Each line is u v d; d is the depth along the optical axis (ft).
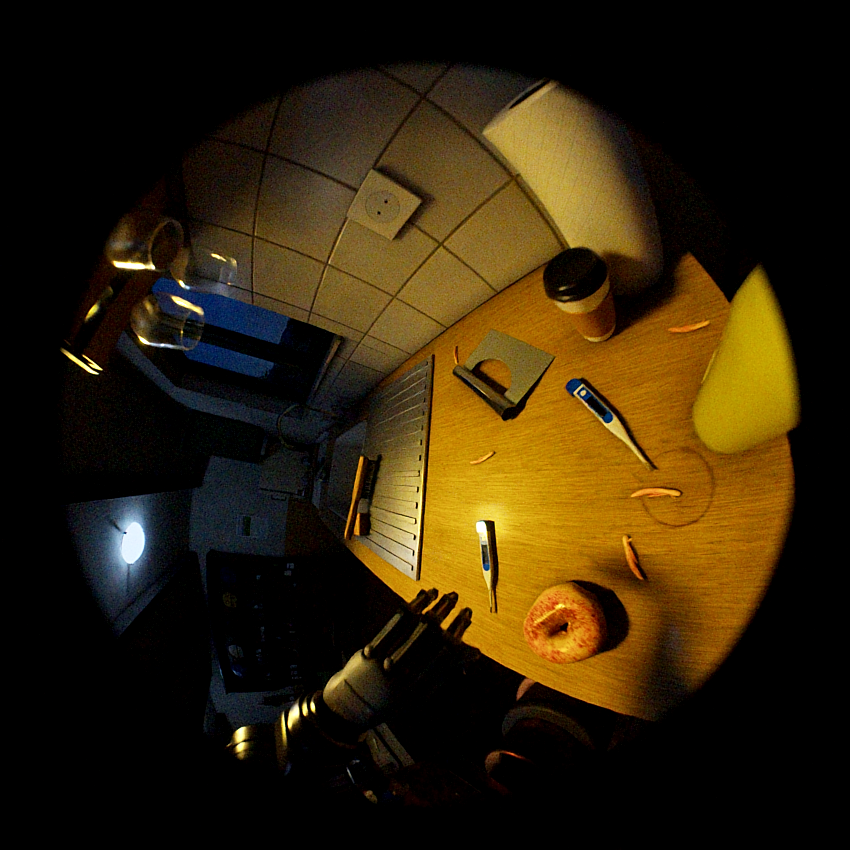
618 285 0.527
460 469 1.143
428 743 1.274
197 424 3.970
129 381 1.903
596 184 0.243
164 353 1.934
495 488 0.935
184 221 0.442
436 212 0.708
